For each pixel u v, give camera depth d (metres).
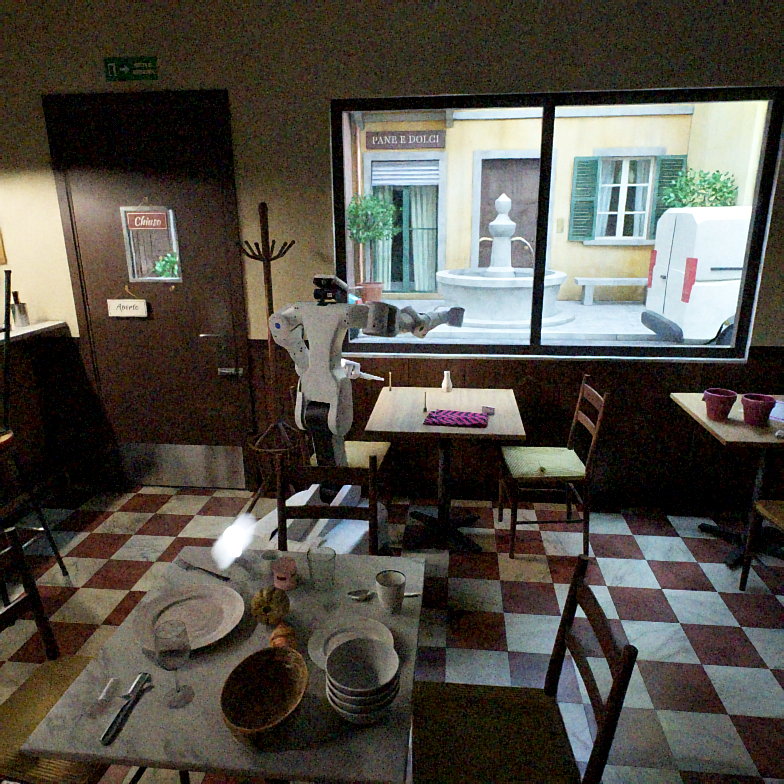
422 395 3.398
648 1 2.935
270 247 3.472
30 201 3.545
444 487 3.282
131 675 1.361
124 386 3.820
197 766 1.140
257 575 1.730
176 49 3.224
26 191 3.531
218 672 1.367
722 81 2.998
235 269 3.514
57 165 3.452
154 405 3.836
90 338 3.748
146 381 3.794
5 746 1.519
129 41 3.238
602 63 3.031
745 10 2.904
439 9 3.040
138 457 3.955
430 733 1.544
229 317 3.617
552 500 3.731
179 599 1.604
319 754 1.158
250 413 3.764
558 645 1.616
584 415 3.213
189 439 3.878
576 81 3.066
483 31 3.047
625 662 1.224
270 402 3.747
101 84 3.316
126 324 3.700
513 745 1.510
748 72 2.975
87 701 1.289
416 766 1.458
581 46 3.020
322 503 2.924
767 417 2.858
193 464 3.926
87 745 1.183
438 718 1.590
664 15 2.945
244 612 1.571
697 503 3.637
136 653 1.428
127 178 3.447
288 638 1.428
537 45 3.039
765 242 3.199
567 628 1.583
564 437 3.608
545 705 1.628
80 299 3.669
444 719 1.588
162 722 1.234
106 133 3.388
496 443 3.665
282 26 3.138
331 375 2.620
